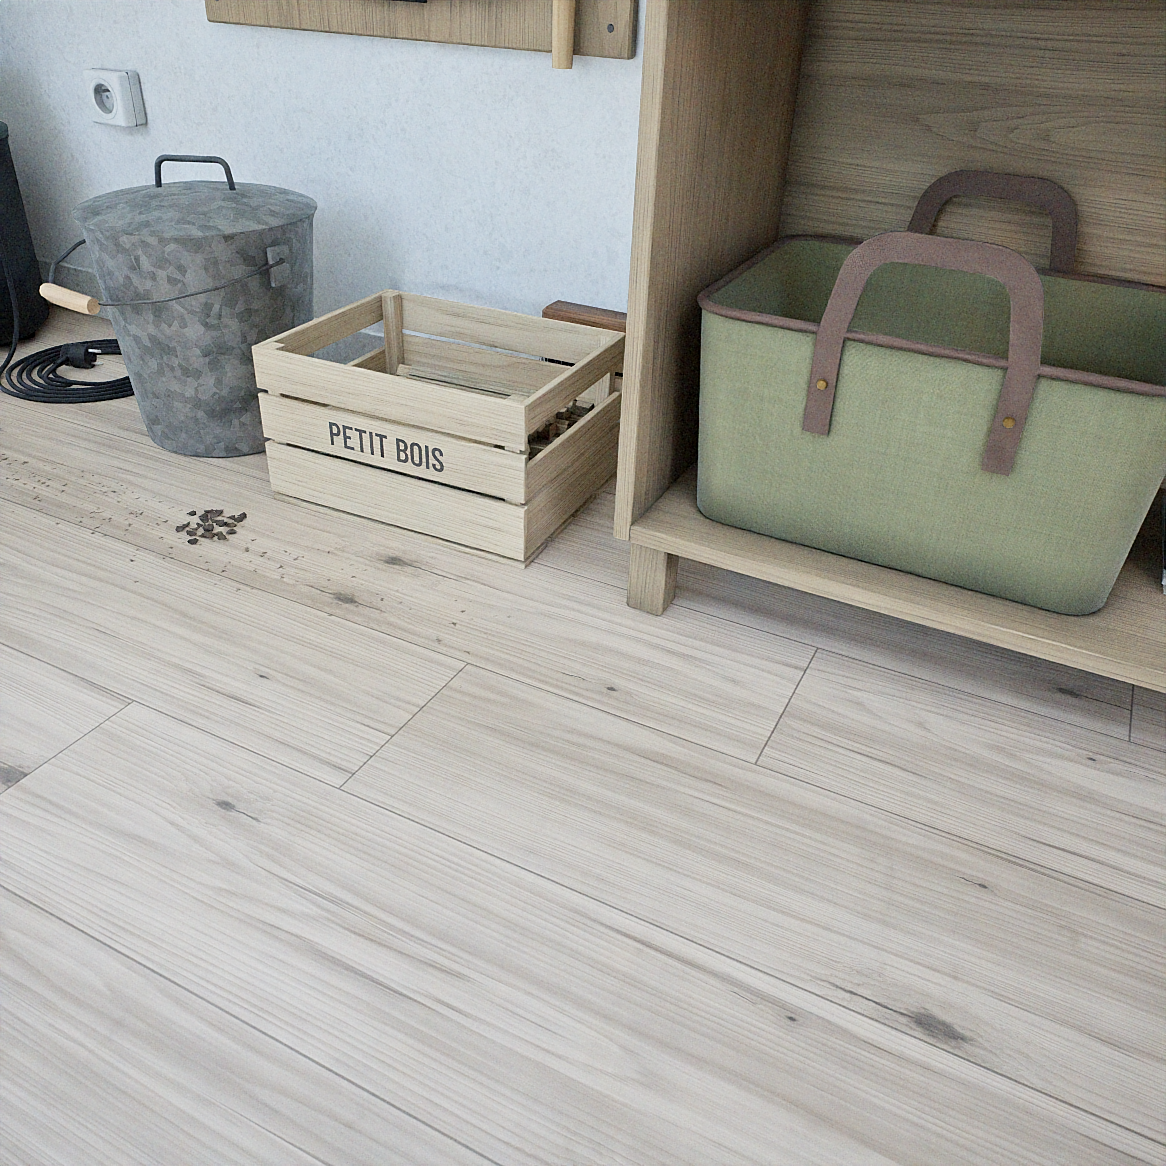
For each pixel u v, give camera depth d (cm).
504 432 102.6
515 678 94.1
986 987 67.7
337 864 74.5
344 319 124.2
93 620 99.4
